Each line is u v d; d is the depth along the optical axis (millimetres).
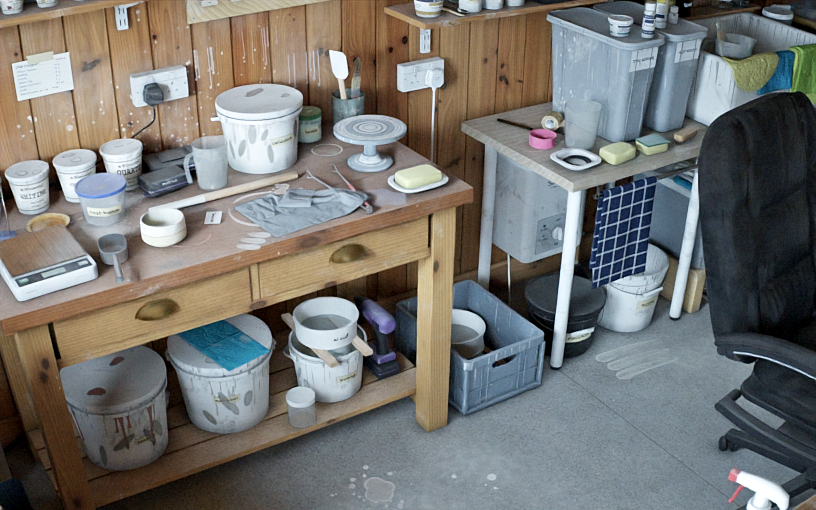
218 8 2552
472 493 2713
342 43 2830
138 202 2450
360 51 2874
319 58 2810
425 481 2756
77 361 2172
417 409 2956
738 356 2383
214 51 2619
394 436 2928
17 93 2366
